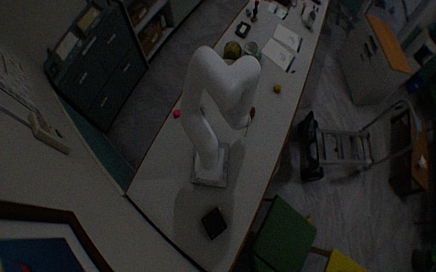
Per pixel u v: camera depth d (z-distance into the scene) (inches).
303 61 41.41
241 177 32.41
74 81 43.14
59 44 41.45
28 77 22.45
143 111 74.16
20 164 8.59
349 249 61.88
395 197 69.31
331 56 91.69
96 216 15.93
